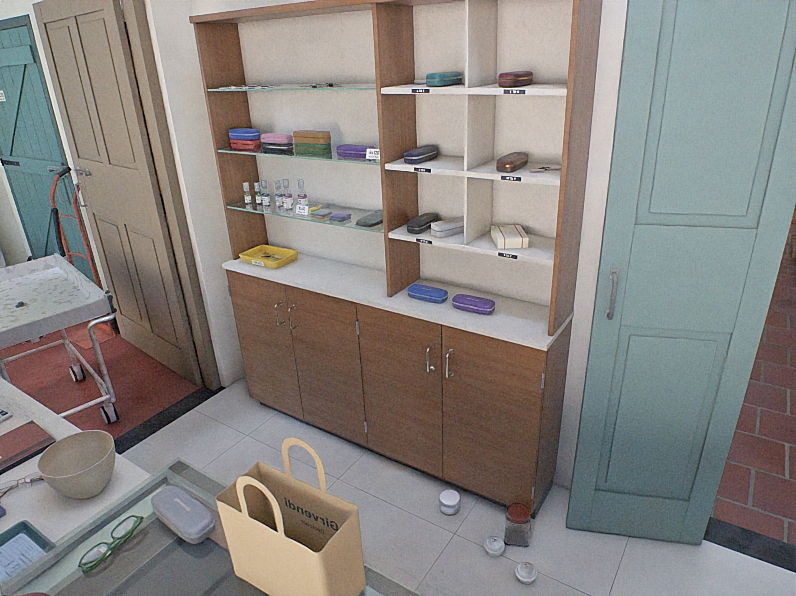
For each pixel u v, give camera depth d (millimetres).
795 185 1454
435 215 2115
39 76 3471
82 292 2781
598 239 1865
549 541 2103
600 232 1852
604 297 1715
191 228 2776
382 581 981
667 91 1438
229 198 2542
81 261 4106
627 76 1441
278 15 2055
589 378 1847
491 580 1958
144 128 2584
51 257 3107
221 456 2632
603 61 1647
